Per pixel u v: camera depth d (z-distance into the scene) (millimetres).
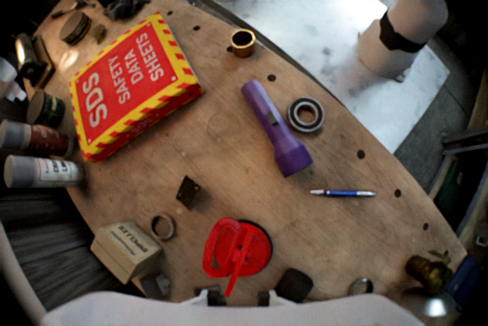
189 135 390
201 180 380
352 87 422
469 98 1096
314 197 356
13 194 314
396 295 314
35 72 421
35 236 309
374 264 330
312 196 356
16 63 624
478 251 564
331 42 436
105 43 447
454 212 926
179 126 394
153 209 386
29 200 356
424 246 317
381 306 84
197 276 365
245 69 391
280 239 356
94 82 372
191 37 413
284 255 352
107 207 399
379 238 334
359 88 420
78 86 378
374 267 329
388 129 404
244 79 389
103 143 354
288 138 321
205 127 388
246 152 376
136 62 362
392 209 336
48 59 457
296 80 378
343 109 363
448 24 1027
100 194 404
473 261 276
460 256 298
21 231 280
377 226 337
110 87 364
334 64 431
